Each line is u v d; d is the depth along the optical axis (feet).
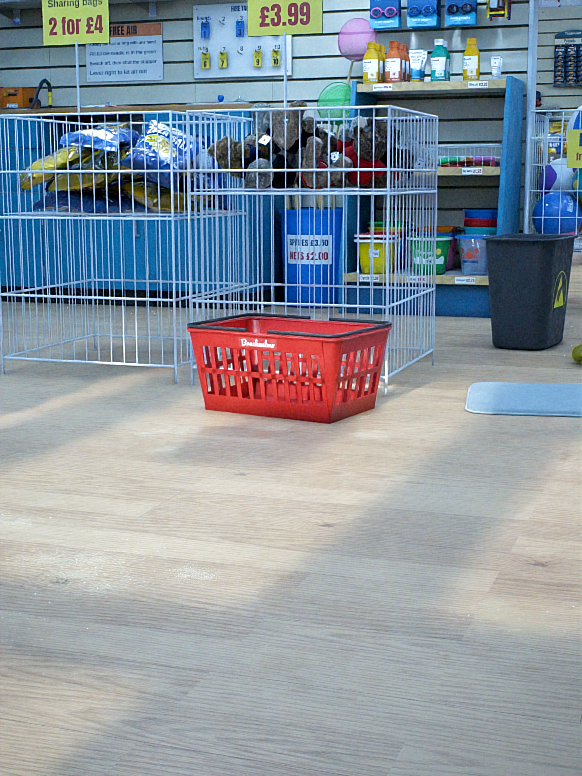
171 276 17.727
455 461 8.118
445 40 17.696
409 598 5.466
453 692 4.463
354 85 17.130
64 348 13.648
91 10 10.909
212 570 5.867
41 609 5.341
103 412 9.874
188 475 7.757
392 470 7.873
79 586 5.642
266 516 6.806
